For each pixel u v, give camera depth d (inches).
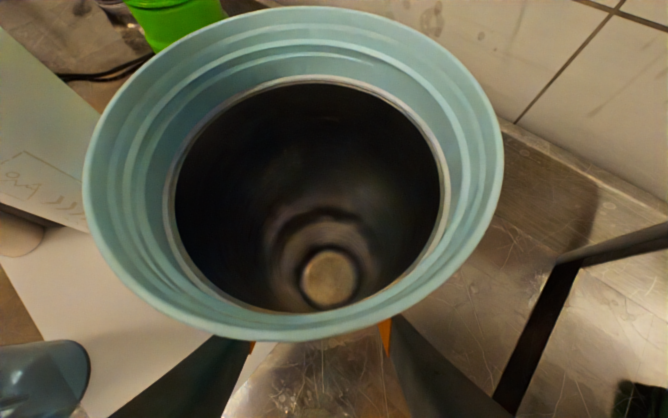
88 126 5.63
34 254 10.58
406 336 4.34
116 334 9.26
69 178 5.50
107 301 9.76
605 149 7.82
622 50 6.15
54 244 10.77
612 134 7.44
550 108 8.02
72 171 5.48
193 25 7.74
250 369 8.77
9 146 4.50
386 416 8.22
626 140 7.32
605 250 10.27
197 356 3.55
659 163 7.19
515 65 7.85
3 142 4.41
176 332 9.28
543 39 6.99
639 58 6.06
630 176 7.88
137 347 9.08
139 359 8.92
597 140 7.79
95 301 9.76
